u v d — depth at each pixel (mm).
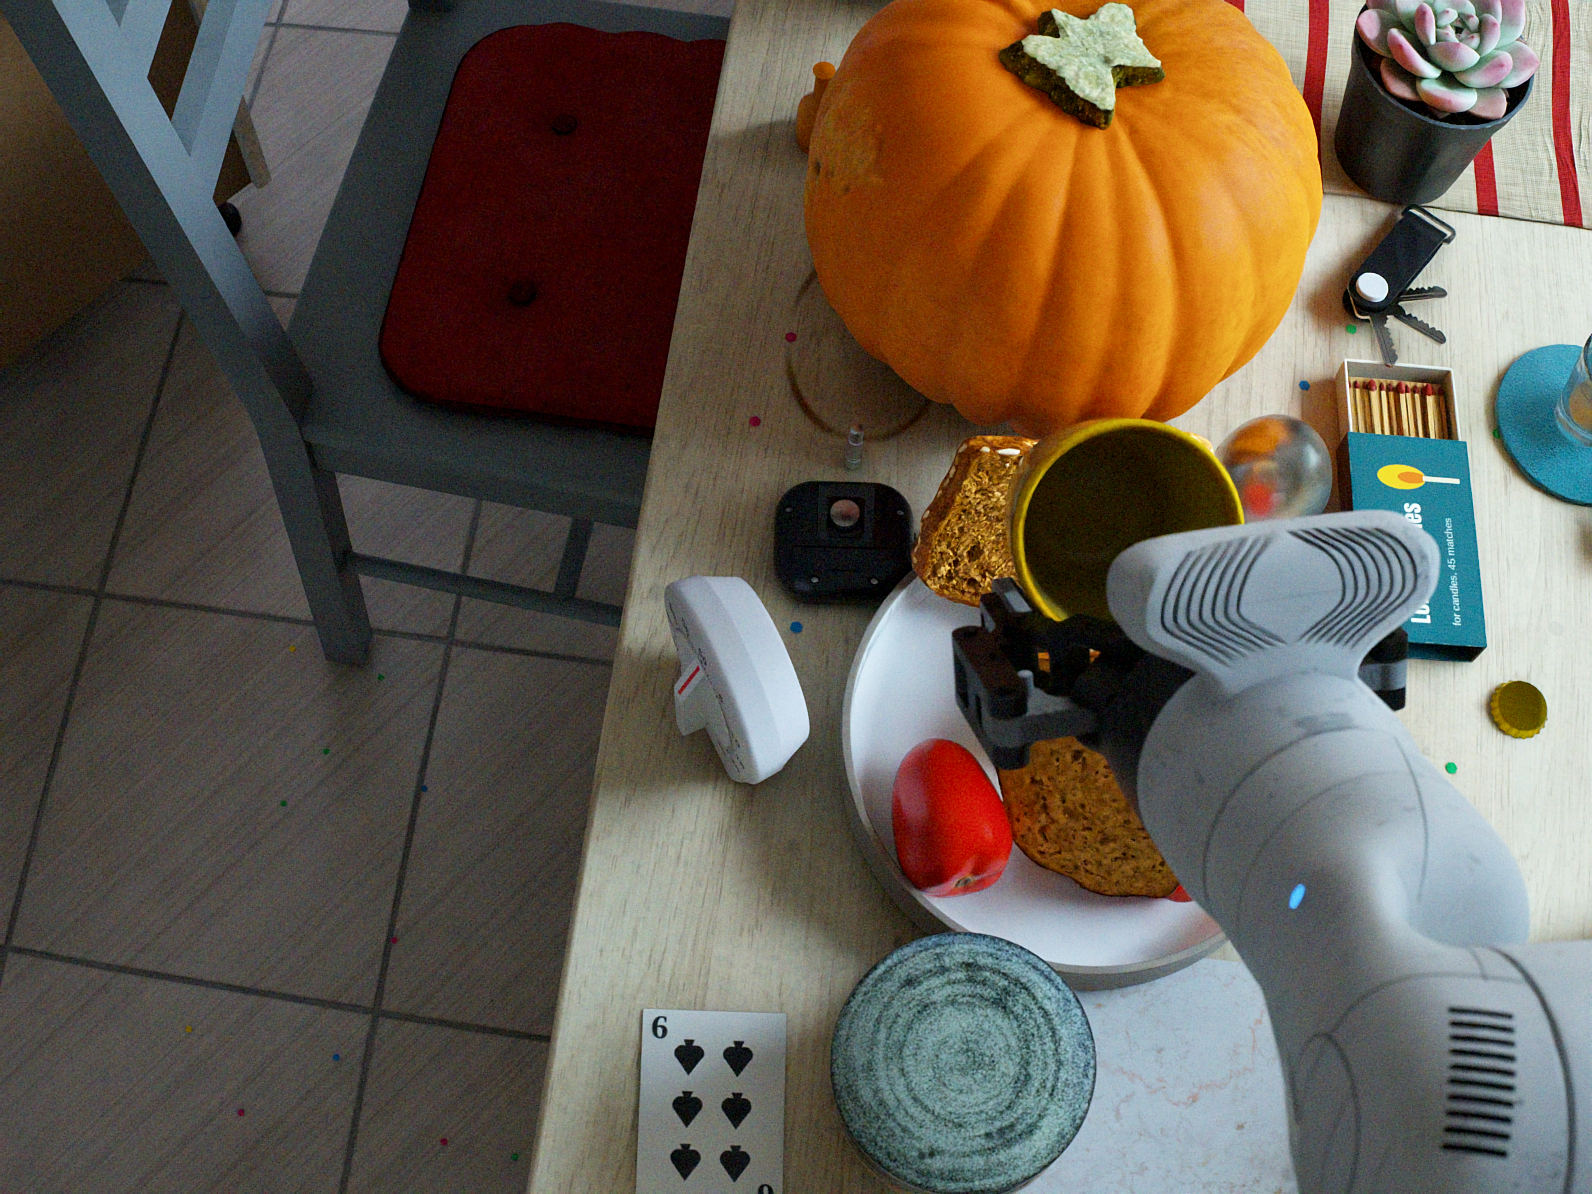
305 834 1613
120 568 1707
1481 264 998
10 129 1472
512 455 1253
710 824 861
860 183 800
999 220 766
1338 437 951
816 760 875
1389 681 582
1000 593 653
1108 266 763
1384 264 974
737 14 1048
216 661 1674
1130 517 744
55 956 1563
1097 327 776
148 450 1756
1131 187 763
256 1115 1515
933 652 889
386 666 1677
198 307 1126
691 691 816
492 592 1483
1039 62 779
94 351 1798
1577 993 355
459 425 1261
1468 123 939
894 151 786
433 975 1569
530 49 1354
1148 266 763
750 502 926
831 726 882
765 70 1032
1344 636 500
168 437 1762
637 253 1286
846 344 963
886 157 788
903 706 877
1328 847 427
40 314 1662
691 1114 807
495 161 1312
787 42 1041
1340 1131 355
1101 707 563
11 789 1619
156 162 1001
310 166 1890
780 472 933
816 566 894
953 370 825
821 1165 802
